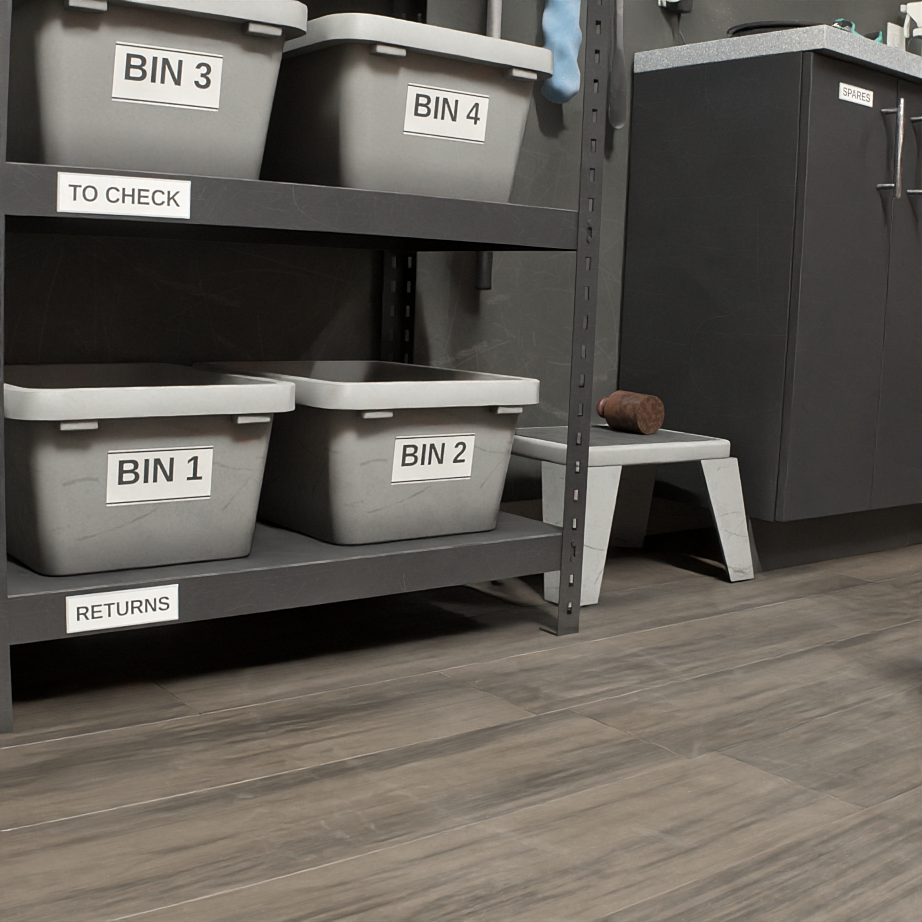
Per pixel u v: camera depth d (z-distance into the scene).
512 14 1.991
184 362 1.728
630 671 1.480
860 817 1.060
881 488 2.127
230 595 1.317
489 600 1.802
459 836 1.004
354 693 1.359
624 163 2.193
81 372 1.575
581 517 1.619
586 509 1.784
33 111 1.181
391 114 1.402
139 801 1.039
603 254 2.192
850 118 1.932
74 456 1.226
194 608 1.292
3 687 1.170
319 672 1.428
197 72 1.246
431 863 0.952
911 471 2.181
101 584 1.231
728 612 1.781
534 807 1.069
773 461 1.970
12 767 1.092
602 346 2.223
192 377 1.542
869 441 2.083
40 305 1.587
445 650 1.540
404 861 0.954
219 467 1.332
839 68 1.898
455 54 1.408
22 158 1.228
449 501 1.543
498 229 1.469
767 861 0.971
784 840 1.011
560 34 1.974
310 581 1.377
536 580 1.942
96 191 1.158
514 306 2.083
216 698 1.319
